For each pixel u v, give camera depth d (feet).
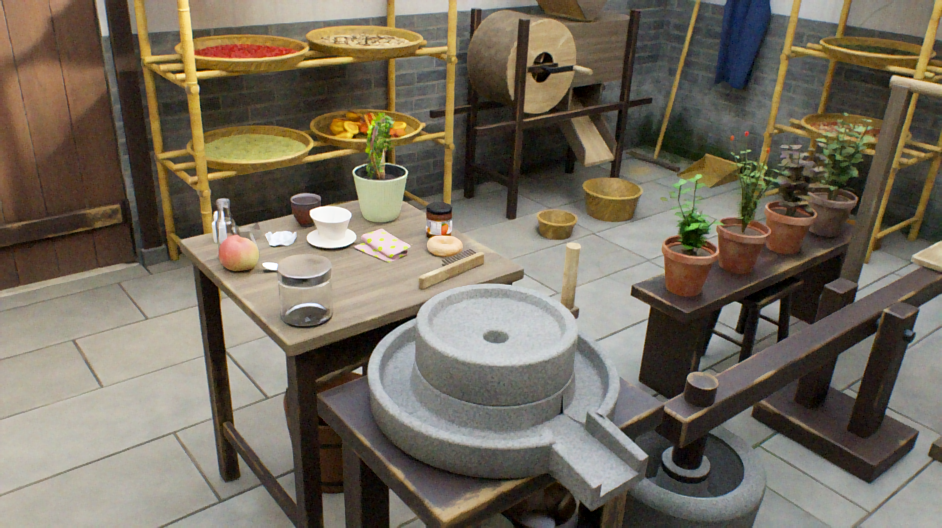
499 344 4.711
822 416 8.039
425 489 4.233
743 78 14.540
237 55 9.820
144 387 8.386
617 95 15.962
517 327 4.881
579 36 12.606
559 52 12.456
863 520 7.057
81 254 10.456
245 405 8.185
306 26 11.226
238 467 7.145
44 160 9.746
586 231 12.717
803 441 7.930
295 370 5.056
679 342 8.257
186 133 10.715
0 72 9.105
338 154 10.649
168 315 9.763
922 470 7.715
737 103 15.166
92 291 10.231
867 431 7.681
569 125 13.165
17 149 9.513
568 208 13.601
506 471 4.285
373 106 12.426
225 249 5.600
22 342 9.073
